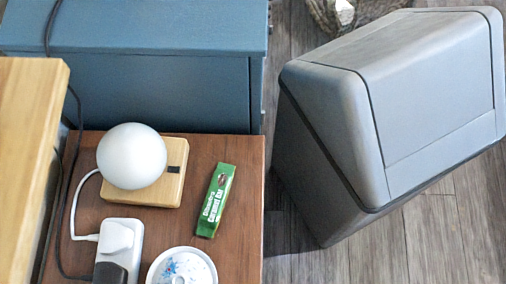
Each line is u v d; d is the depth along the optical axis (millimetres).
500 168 1545
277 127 1207
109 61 567
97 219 693
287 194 1507
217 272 663
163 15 553
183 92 643
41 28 545
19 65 398
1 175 358
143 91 644
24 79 392
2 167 360
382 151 780
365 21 1548
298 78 868
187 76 598
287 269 1411
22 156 364
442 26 767
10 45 538
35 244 691
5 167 360
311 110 882
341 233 1143
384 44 800
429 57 739
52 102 385
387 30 878
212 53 542
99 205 702
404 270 1411
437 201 1499
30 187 354
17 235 339
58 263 660
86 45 536
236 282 658
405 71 731
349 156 808
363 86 713
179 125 761
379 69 721
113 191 680
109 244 627
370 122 744
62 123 776
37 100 384
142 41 538
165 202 674
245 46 536
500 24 770
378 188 811
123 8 557
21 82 391
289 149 1199
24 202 349
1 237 339
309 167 1097
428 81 757
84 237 641
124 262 639
